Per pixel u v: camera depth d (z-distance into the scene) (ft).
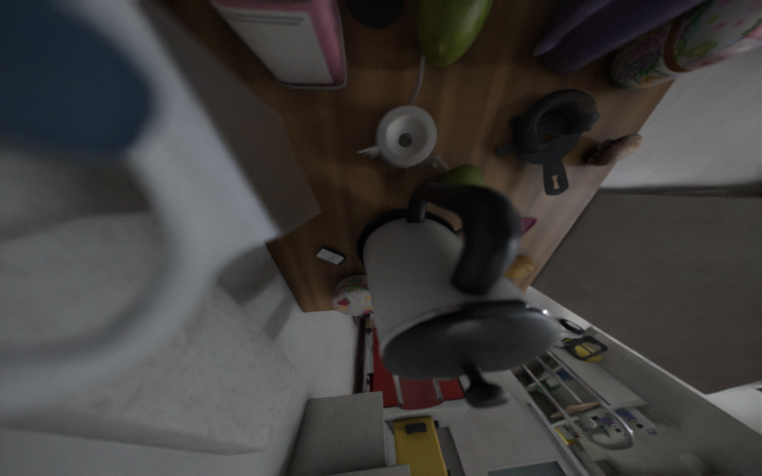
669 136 3.322
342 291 0.882
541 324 0.274
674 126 3.222
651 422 6.352
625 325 3.608
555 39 0.434
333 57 0.432
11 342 0.197
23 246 0.209
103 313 0.265
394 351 0.292
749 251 2.354
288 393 0.743
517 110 0.642
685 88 2.882
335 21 0.379
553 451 4.241
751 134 3.440
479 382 0.306
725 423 5.117
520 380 11.848
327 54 0.418
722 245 2.533
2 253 0.196
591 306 4.162
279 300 0.989
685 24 0.433
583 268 4.262
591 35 0.450
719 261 2.565
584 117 0.641
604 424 7.710
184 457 0.476
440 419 3.022
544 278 5.280
